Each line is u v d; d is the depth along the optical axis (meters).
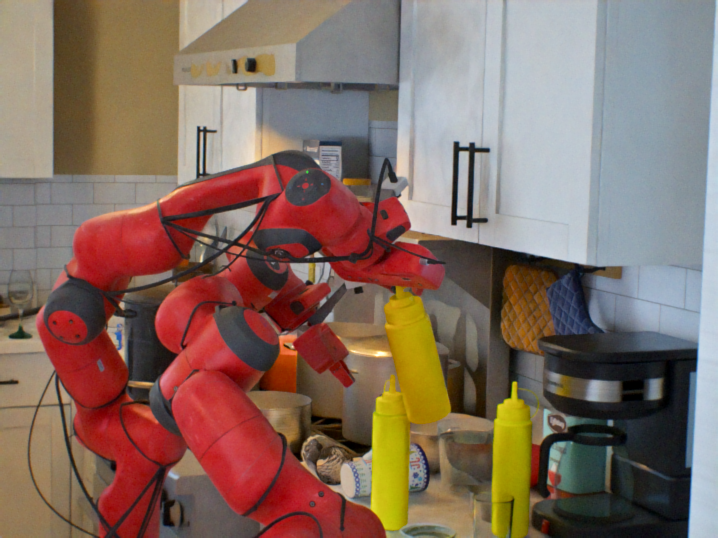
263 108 3.835
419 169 2.912
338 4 2.969
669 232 2.374
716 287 1.057
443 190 2.813
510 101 2.556
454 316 3.287
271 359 2.037
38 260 5.061
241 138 3.969
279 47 2.972
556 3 2.403
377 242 2.208
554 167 2.421
